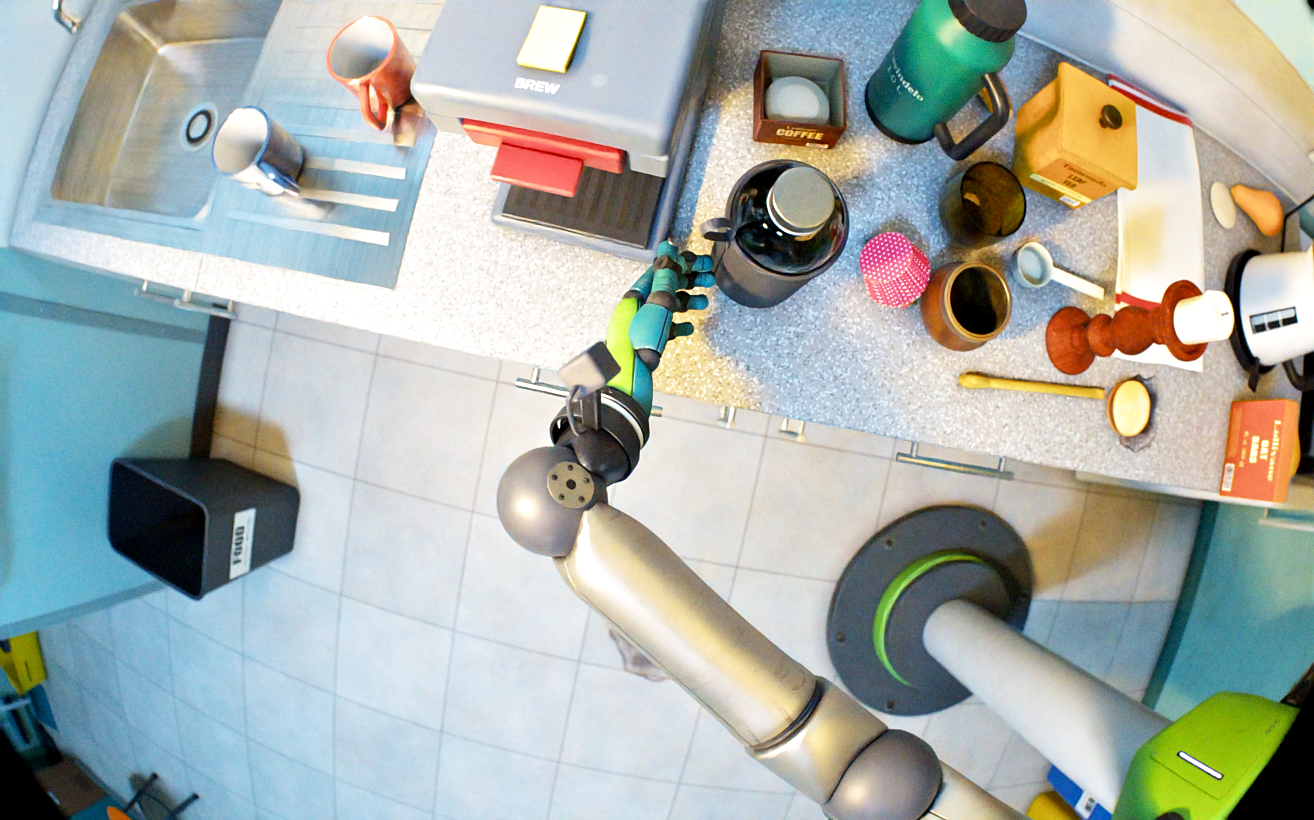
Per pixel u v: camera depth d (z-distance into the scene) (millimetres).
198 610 1571
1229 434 679
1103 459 686
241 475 1489
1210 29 496
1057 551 1554
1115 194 708
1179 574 1536
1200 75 599
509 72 409
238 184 719
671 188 679
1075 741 713
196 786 1524
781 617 1558
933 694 1490
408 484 1591
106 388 1129
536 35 405
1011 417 692
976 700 1530
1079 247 704
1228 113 634
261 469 1597
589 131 420
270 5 803
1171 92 679
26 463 846
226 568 1224
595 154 451
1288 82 453
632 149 435
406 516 1585
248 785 1528
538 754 1539
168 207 888
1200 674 1253
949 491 1572
